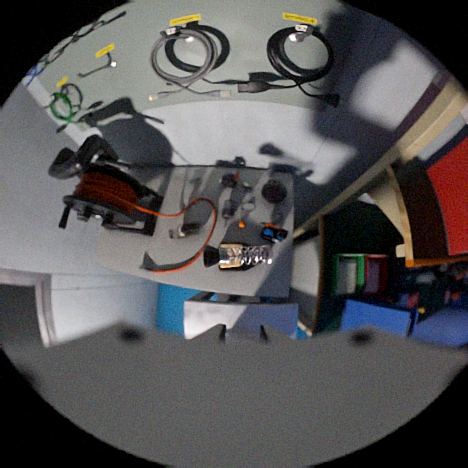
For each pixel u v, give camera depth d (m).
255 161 0.495
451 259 0.155
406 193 0.206
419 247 0.173
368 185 0.337
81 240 0.456
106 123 0.287
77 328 0.337
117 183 0.300
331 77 0.151
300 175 0.538
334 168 0.456
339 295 0.496
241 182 0.507
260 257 0.371
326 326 0.465
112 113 0.244
